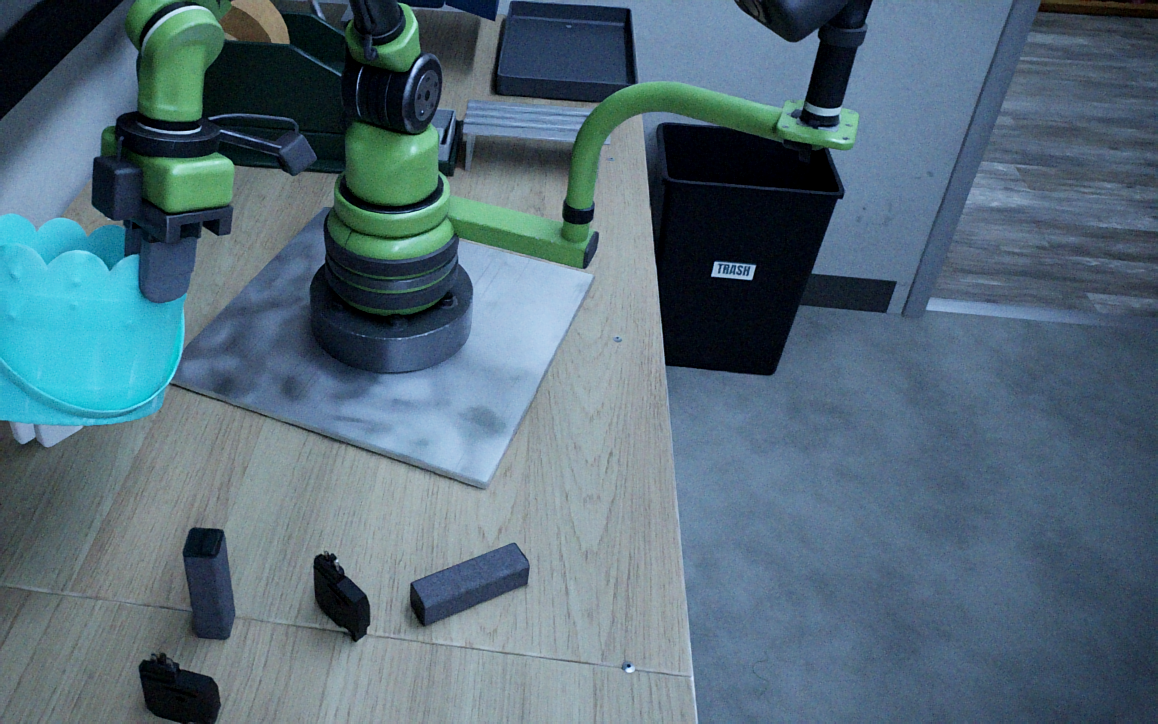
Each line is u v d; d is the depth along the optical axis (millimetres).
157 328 762
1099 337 2617
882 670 1829
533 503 937
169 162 670
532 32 1830
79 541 893
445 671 796
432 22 1872
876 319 2664
